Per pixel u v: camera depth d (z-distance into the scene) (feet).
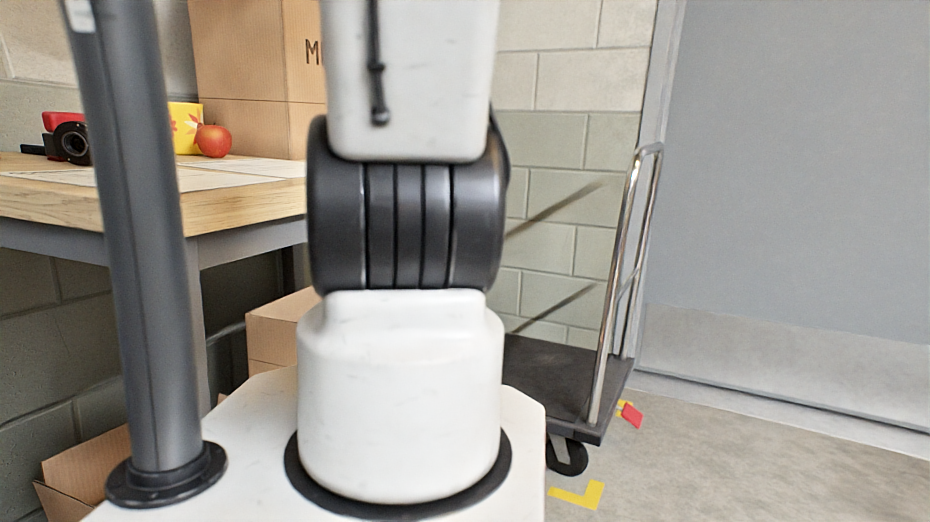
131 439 1.571
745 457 6.018
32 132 3.640
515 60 7.078
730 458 5.984
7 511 3.896
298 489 1.599
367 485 1.511
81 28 1.279
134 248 1.407
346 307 1.456
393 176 1.372
